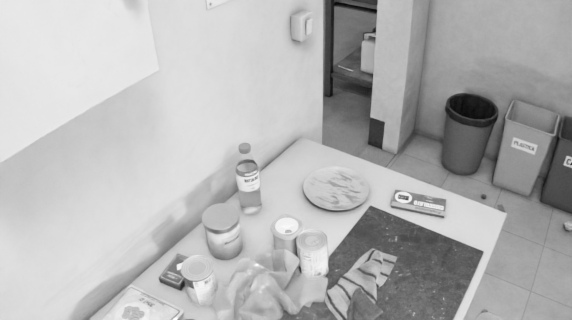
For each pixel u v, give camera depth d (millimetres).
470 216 1252
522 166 2290
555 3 1985
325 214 1289
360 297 1032
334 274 1108
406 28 2284
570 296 1800
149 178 1071
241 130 1327
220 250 1139
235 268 1139
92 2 627
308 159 1502
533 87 2290
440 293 1039
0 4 504
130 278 1118
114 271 1060
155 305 986
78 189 897
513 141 2246
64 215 884
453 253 1139
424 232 1208
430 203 1290
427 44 2569
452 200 1311
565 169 2127
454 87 2603
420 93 2770
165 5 935
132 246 1091
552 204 2283
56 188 848
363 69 3203
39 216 829
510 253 2052
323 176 1414
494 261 2022
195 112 1136
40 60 587
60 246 896
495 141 2607
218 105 1203
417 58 2518
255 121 1373
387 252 1158
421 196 1316
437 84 2664
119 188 998
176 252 1186
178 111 1083
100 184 946
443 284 1060
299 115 1585
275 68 1368
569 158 2081
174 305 1006
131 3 689
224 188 1350
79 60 644
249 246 1199
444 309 1000
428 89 2720
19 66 561
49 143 803
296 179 1421
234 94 1244
